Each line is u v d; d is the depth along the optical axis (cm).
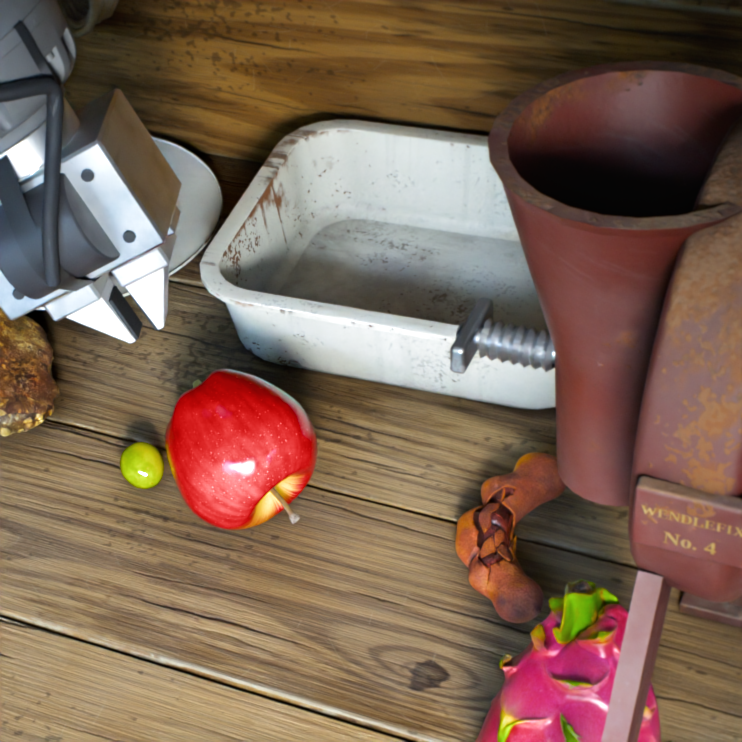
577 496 90.8
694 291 51.6
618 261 53.3
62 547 92.1
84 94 118.8
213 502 87.3
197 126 116.2
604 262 53.6
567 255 54.2
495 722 73.0
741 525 52.1
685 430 52.0
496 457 93.6
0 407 96.5
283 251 107.0
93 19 108.2
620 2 97.2
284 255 107.1
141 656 86.2
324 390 99.1
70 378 102.3
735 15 94.8
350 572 88.5
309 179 108.8
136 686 84.7
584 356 58.1
